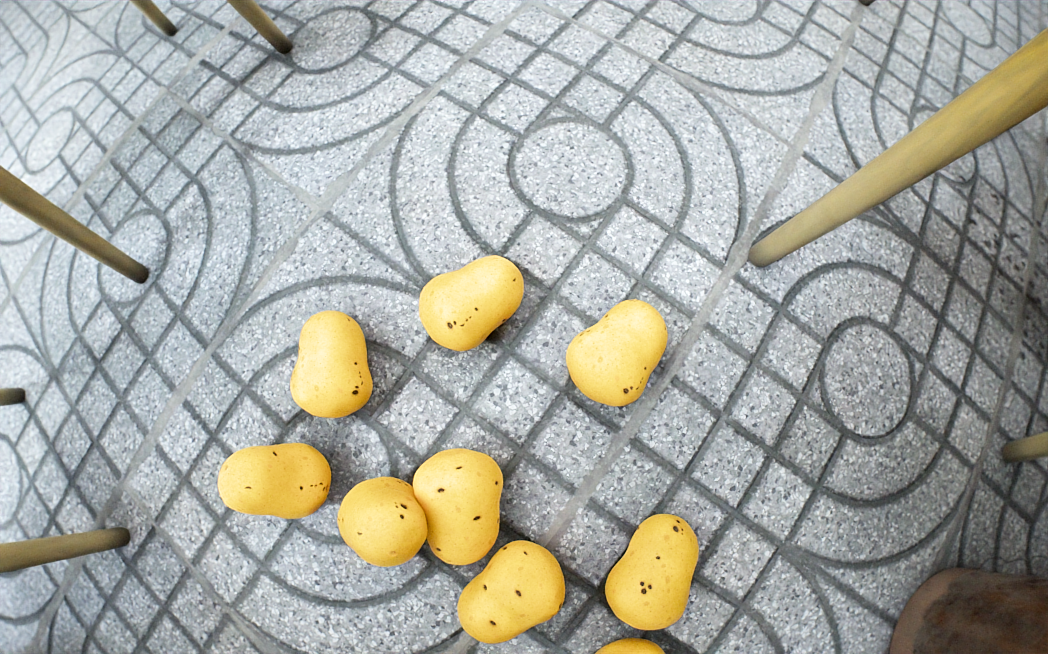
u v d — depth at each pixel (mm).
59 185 496
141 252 456
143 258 454
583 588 356
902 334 396
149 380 416
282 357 417
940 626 268
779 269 419
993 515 339
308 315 426
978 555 330
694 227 433
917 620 297
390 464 389
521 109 475
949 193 435
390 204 452
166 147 494
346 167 466
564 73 487
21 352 433
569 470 382
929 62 491
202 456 395
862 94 474
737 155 453
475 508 320
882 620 325
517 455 387
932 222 426
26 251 472
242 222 457
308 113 490
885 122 462
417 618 353
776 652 328
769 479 370
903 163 237
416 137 471
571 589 356
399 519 293
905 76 483
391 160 465
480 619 299
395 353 414
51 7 639
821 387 388
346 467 389
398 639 348
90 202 482
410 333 418
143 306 438
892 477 361
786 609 338
